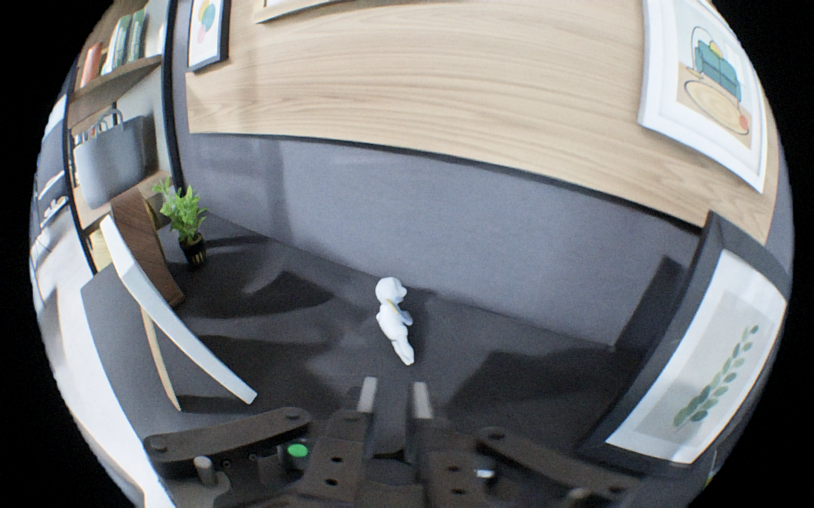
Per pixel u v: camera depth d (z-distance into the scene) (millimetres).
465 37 246
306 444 74
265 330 344
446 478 53
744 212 167
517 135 274
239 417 235
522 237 345
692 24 109
